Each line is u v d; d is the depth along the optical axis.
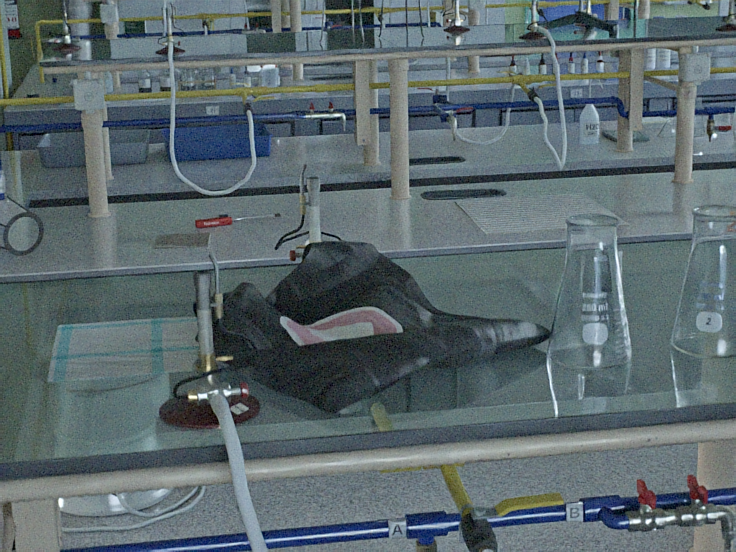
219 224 4.040
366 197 4.377
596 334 1.359
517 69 7.378
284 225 4.033
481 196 4.339
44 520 1.472
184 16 7.268
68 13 9.764
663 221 3.974
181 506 2.193
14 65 10.067
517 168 4.842
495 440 1.242
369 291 1.550
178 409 1.266
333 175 4.742
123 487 1.190
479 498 2.197
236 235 3.928
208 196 4.691
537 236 3.837
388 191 4.457
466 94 6.673
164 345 1.467
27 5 9.969
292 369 1.324
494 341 1.384
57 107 6.417
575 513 1.595
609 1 7.616
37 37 7.176
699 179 4.527
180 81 6.641
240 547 1.541
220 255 3.715
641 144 5.162
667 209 4.120
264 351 1.356
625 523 1.570
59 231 4.025
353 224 4.026
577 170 4.880
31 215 3.732
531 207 4.167
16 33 9.869
